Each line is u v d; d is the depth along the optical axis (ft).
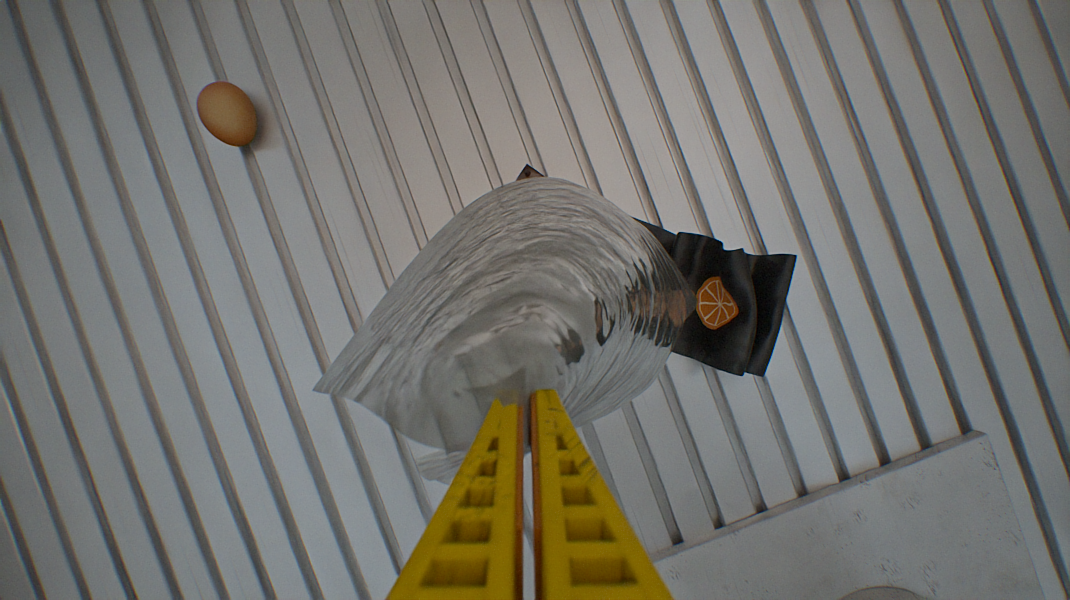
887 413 2.019
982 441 1.961
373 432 2.018
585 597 0.253
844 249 2.023
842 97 2.057
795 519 1.959
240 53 2.028
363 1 2.030
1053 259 2.023
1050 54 2.057
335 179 2.025
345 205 2.024
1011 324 2.022
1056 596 2.014
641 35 2.029
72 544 2.015
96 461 2.017
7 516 2.024
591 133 2.026
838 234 2.024
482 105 2.027
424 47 2.029
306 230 2.024
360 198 2.064
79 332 2.044
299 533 2.016
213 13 2.029
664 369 2.060
